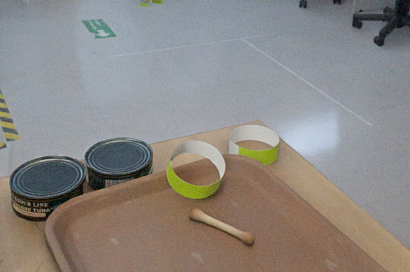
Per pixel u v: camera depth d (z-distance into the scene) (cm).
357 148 225.7
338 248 60.8
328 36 348.4
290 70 295.4
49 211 63.8
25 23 339.8
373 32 360.1
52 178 66.8
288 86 276.6
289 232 63.9
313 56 315.7
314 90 274.0
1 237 61.5
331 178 205.1
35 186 65.2
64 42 314.7
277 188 69.4
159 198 68.3
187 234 62.7
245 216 66.1
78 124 231.4
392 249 63.0
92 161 70.3
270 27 358.3
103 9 373.4
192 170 71.9
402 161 218.8
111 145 74.0
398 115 254.6
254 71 291.5
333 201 70.3
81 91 259.4
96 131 226.9
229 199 68.9
